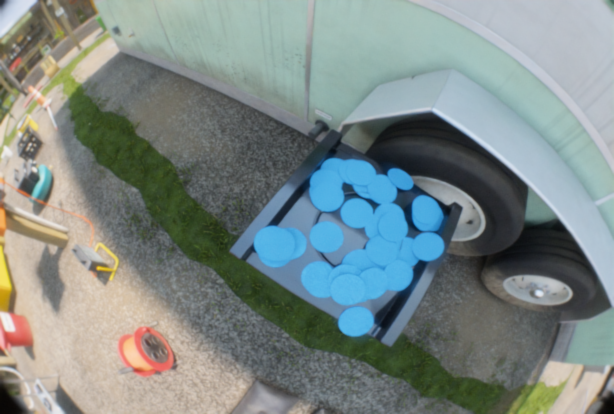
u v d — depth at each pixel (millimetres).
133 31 1199
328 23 573
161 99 1373
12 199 959
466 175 497
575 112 270
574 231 303
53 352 548
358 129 971
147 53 1459
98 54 1854
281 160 1197
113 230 995
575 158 351
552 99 312
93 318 773
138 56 1617
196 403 673
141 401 604
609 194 272
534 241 588
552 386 522
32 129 1077
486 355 796
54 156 1172
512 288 812
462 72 466
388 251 444
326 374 800
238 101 1356
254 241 421
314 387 770
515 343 801
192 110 1325
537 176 355
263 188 1133
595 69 137
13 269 702
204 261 963
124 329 789
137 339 614
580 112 255
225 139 1238
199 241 1017
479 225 659
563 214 322
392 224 470
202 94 1384
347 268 423
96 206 1039
